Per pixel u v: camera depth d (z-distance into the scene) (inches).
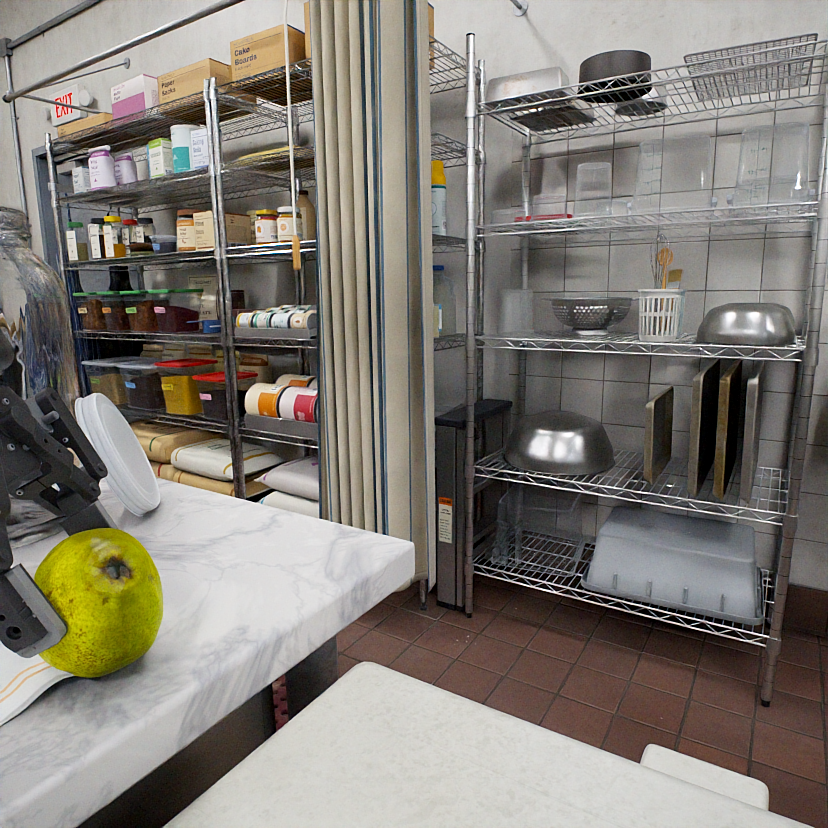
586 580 71.67
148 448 110.83
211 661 11.99
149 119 98.61
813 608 72.59
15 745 9.66
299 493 92.08
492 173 85.37
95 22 127.51
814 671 65.60
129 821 13.97
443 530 79.05
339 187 66.87
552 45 77.62
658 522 72.34
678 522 72.20
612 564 68.73
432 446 70.36
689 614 78.26
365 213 65.26
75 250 112.96
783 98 63.68
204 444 112.28
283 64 79.39
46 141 109.77
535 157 81.62
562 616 78.59
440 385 96.62
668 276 75.29
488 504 91.89
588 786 10.40
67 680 11.37
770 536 74.25
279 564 16.34
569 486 87.75
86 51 130.97
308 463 98.07
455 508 77.68
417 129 62.49
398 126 62.20
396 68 60.99
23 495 11.91
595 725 58.44
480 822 9.73
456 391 95.21
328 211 66.99
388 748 11.41
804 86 59.29
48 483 11.92
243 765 11.06
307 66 77.44
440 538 79.55
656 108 67.07
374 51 60.86
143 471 20.36
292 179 66.71
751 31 65.67
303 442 111.13
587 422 72.68
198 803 10.20
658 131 72.80
